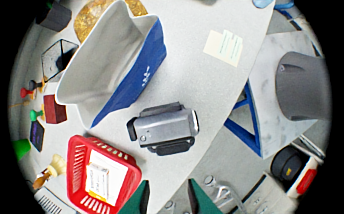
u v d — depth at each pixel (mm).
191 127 247
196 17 292
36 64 310
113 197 365
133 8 236
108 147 320
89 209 315
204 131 332
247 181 1373
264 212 920
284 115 365
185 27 297
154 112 261
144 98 323
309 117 272
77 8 285
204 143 337
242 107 1246
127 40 217
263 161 1333
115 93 126
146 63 174
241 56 304
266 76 355
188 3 286
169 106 266
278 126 377
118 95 153
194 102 322
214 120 328
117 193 362
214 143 1300
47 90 323
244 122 1267
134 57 309
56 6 207
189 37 301
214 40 299
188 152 340
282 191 908
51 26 242
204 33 298
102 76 230
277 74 345
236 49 300
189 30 298
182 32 299
